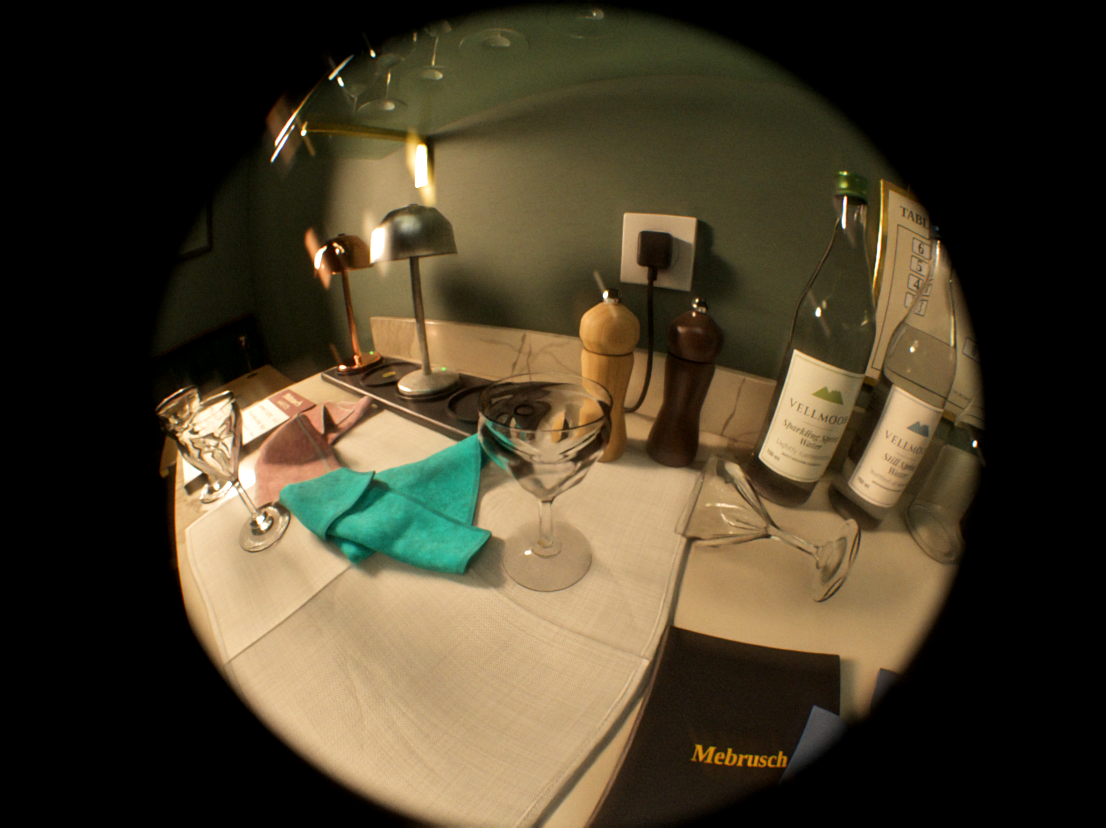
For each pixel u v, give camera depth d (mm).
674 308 330
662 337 352
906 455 152
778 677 106
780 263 247
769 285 264
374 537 183
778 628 142
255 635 107
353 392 417
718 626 151
